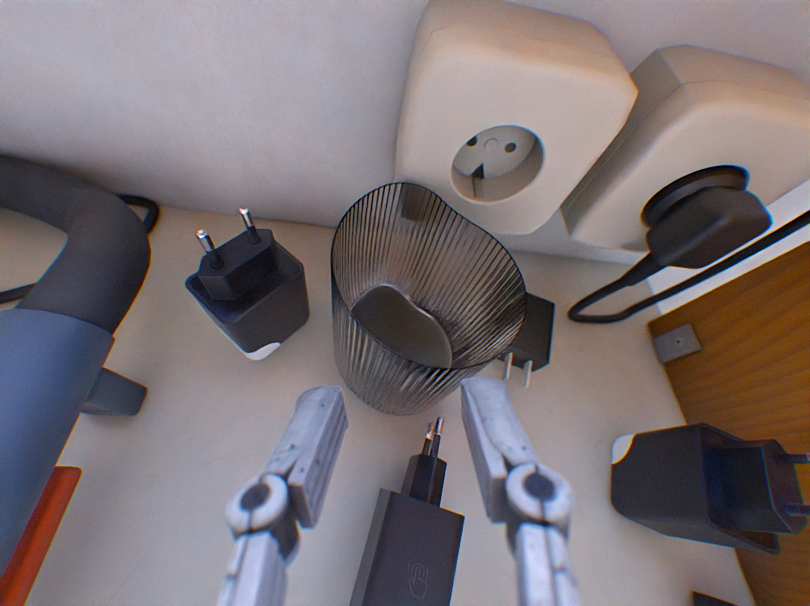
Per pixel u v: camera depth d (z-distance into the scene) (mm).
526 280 247
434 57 107
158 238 212
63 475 129
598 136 129
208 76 152
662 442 163
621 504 171
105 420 160
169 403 168
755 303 180
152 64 148
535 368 203
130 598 132
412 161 140
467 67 108
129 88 158
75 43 142
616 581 163
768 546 130
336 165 194
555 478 63
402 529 121
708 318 203
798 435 158
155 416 164
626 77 117
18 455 101
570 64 110
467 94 116
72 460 150
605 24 132
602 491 183
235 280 134
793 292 165
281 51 143
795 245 250
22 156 193
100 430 157
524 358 198
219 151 187
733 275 287
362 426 178
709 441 147
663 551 173
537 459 70
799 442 157
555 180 148
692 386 208
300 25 135
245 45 141
